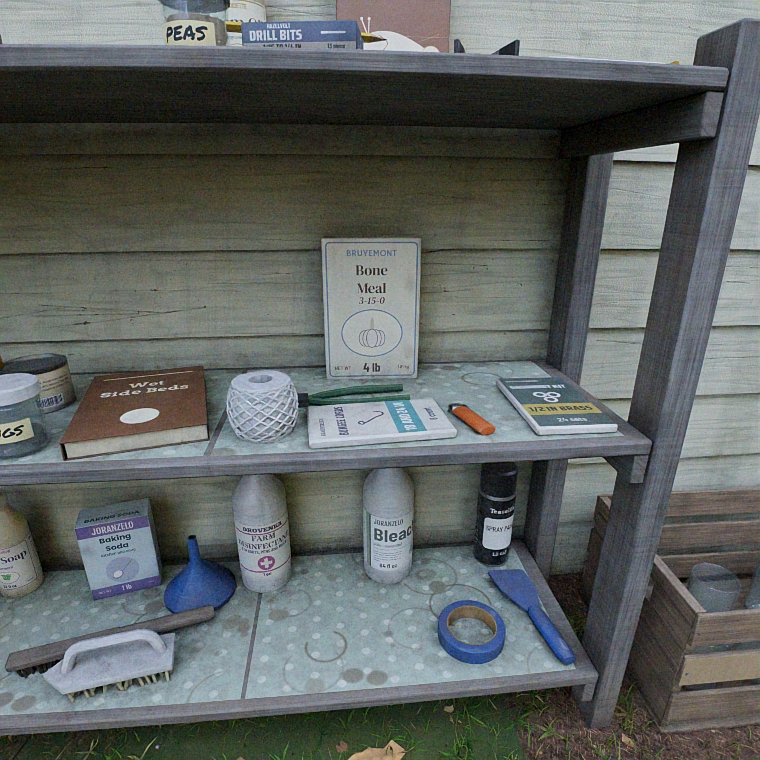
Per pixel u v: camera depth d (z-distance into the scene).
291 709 0.667
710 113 0.455
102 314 0.770
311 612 0.818
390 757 0.710
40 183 0.700
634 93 0.471
